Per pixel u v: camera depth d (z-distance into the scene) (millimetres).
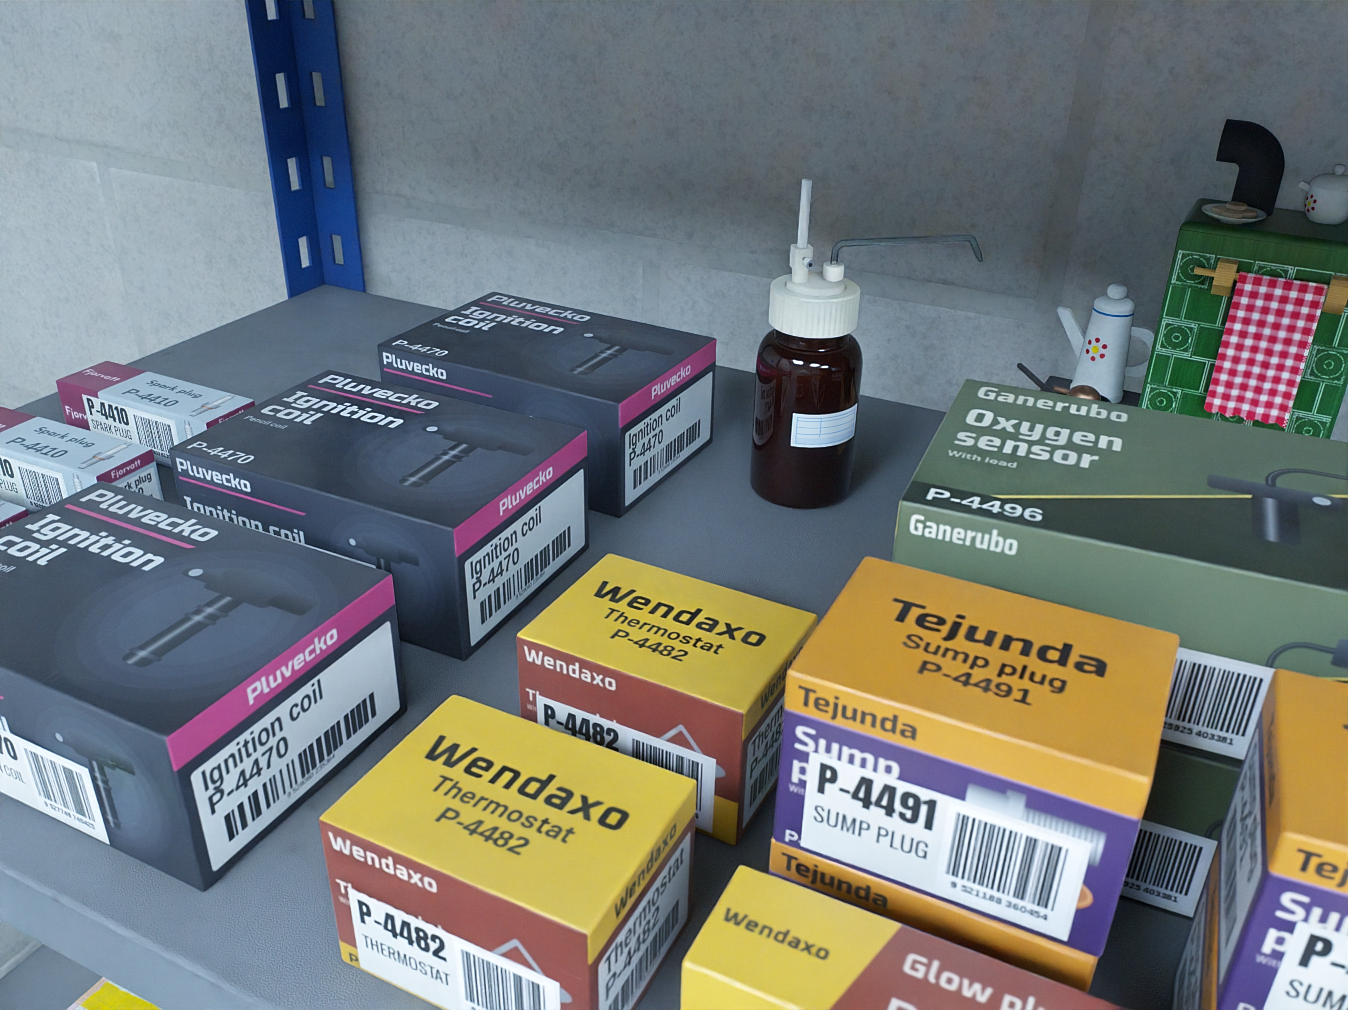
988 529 292
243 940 309
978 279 596
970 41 549
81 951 328
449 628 412
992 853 247
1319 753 231
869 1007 224
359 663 361
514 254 719
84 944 325
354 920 290
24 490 496
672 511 517
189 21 756
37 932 337
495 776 293
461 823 279
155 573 363
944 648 259
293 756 343
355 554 417
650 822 280
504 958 269
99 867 330
